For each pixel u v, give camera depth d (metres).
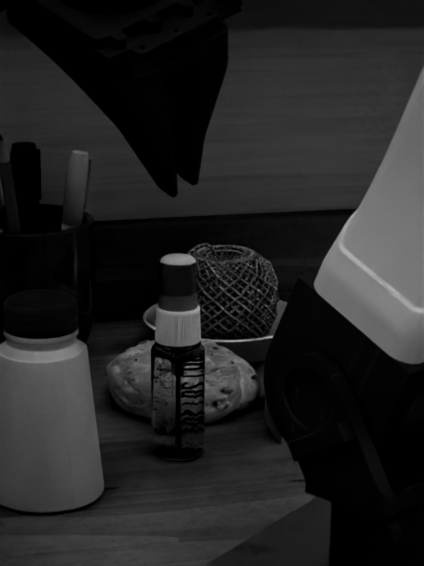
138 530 0.788
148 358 0.964
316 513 0.773
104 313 1.129
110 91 0.739
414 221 0.570
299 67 1.134
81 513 0.807
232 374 0.946
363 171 1.167
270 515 0.807
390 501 0.590
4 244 0.982
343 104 1.149
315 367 0.598
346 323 0.593
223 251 1.065
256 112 1.136
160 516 0.805
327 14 1.127
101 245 1.115
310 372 0.603
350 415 0.591
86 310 1.019
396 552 0.606
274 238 1.143
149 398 0.924
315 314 0.604
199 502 0.823
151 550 0.766
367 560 0.612
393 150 0.573
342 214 1.152
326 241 1.153
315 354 0.602
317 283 0.601
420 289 0.571
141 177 1.129
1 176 0.961
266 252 1.145
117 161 1.122
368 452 0.590
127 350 0.977
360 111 1.154
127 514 0.807
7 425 0.799
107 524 0.795
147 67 0.714
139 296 1.132
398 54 1.148
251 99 1.132
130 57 0.710
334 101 1.147
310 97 1.142
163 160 0.758
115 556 0.759
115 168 1.123
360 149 1.162
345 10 1.129
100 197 1.126
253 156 1.144
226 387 0.927
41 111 1.099
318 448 0.599
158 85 0.723
